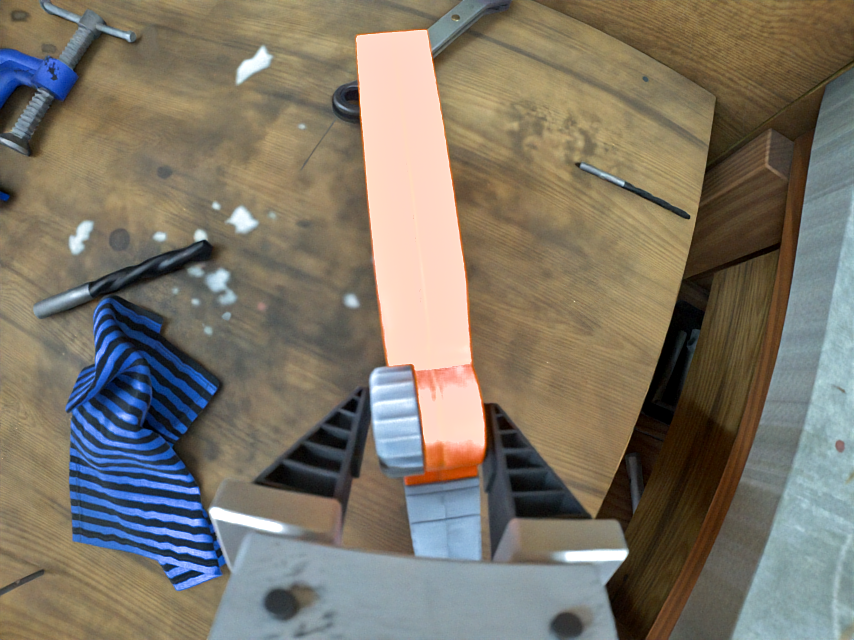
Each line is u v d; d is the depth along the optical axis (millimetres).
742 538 178
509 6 292
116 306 238
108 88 270
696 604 184
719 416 371
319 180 267
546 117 280
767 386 239
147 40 276
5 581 225
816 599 161
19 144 248
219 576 235
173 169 264
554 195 273
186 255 245
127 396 226
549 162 276
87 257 254
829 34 216
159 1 282
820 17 211
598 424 257
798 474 168
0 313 246
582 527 94
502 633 63
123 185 261
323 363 254
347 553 75
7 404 239
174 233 259
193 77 273
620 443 256
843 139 208
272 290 258
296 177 267
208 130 269
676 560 331
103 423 217
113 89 270
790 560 163
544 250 268
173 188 263
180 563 225
